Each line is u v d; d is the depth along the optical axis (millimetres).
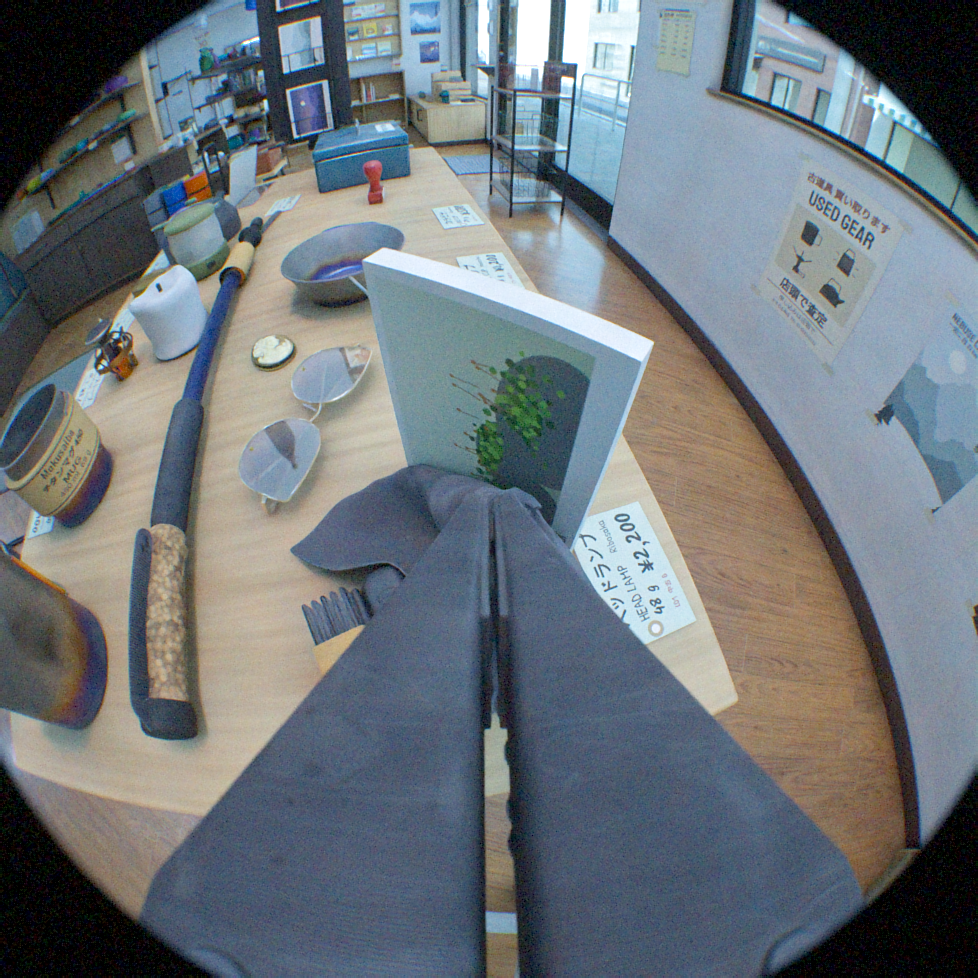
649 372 1355
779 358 1062
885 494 761
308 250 365
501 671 53
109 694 170
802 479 1071
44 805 439
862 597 857
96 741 150
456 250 416
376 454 269
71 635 153
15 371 1452
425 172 595
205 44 1885
